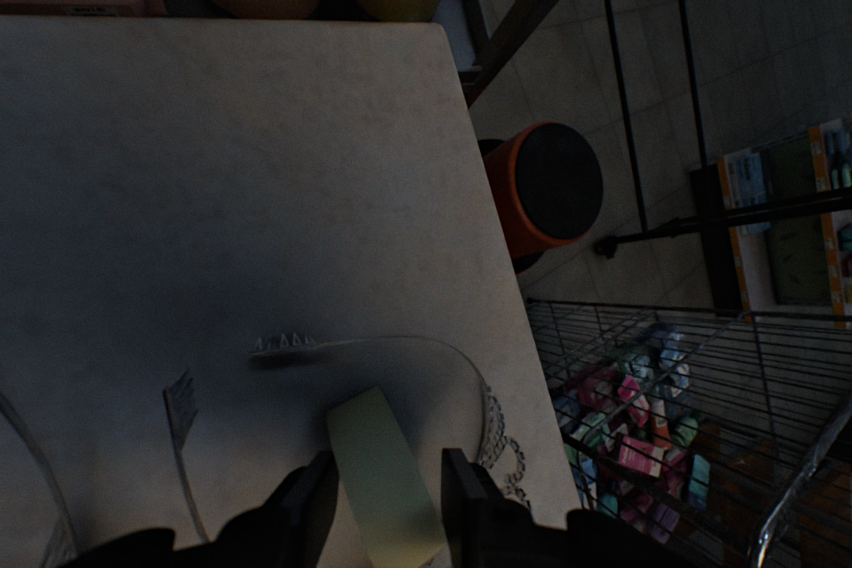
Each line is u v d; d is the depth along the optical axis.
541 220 0.596
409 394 0.132
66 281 0.088
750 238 1.492
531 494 0.160
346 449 0.080
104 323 0.092
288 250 0.112
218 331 0.104
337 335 0.120
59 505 0.082
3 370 0.083
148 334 0.096
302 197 0.114
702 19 1.606
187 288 0.100
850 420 2.253
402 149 0.131
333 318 0.119
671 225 1.261
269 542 0.052
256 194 0.108
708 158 1.628
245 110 0.107
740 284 1.492
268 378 0.110
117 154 0.093
